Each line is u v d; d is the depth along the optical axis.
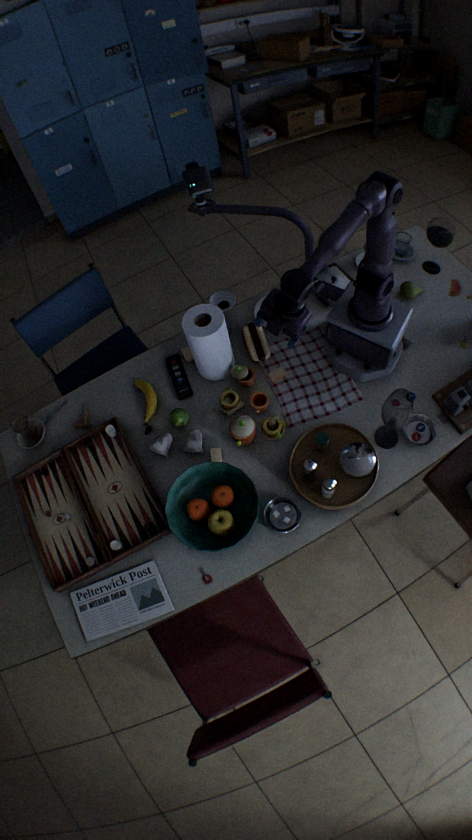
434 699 1.404
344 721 1.428
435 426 1.219
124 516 1.208
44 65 1.824
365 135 3.270
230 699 1.154
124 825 1.243
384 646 1.562
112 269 2.774
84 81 2.037
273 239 2.706
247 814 1.251
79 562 1.157
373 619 1.626
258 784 1.327
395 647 1.551
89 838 1.196
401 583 1.679
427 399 1.262
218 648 1.240
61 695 1.593
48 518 1.231
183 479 1.192
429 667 1.480
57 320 1.646
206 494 1.214
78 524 1.212
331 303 1.460
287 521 1.140
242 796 1.302
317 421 1.279
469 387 1.202
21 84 1.850
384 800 1.200
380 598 1.664
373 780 1.263
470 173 2.905
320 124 2.991
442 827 1.056
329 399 1.305
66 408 1.415
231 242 2.740
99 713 1.544
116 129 2.420
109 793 1.336
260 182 3.035
